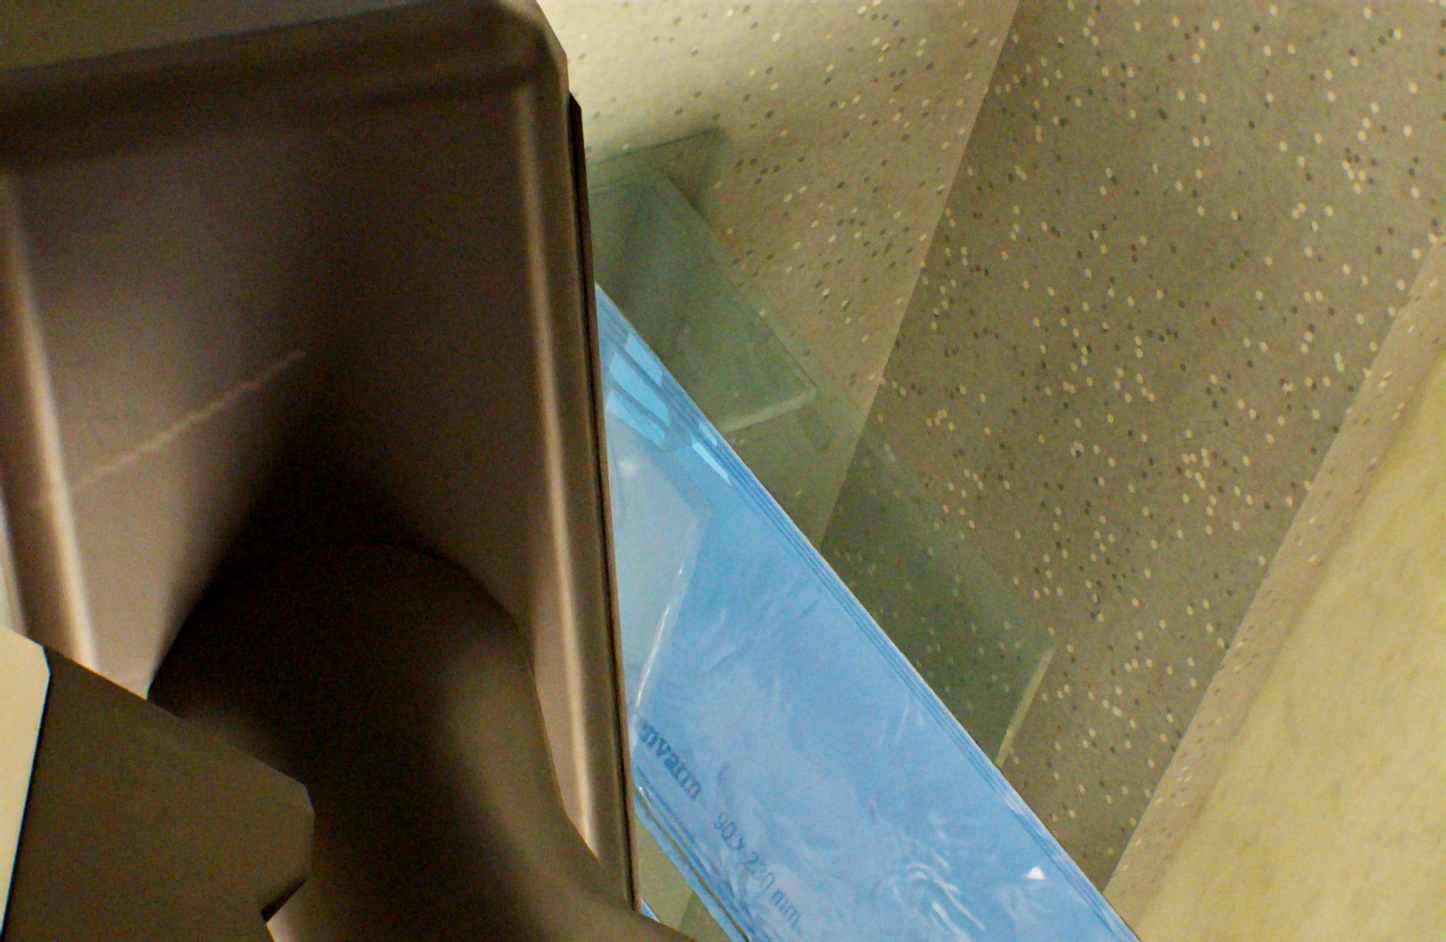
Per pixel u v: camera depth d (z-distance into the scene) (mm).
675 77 568
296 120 122
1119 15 590
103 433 125
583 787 139
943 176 640
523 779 121
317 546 130
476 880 111
